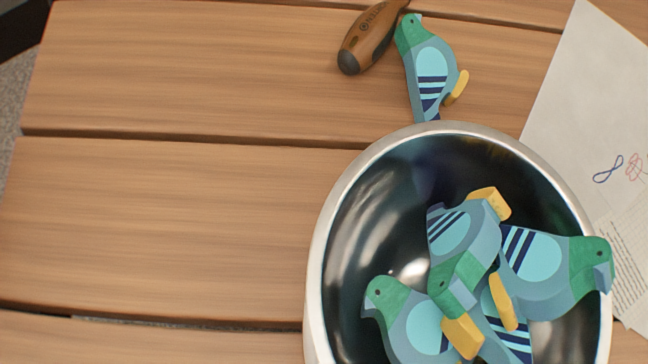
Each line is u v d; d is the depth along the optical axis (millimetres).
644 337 424
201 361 359
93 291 361
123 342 352
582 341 321
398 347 328
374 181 345
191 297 375
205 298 377
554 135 489
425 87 455
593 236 308
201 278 382
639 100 529
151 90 434
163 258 382
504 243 336
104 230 380
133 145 412
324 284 334
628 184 483
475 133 340
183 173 411
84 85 424
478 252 312
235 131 434
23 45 513
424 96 452
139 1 468
